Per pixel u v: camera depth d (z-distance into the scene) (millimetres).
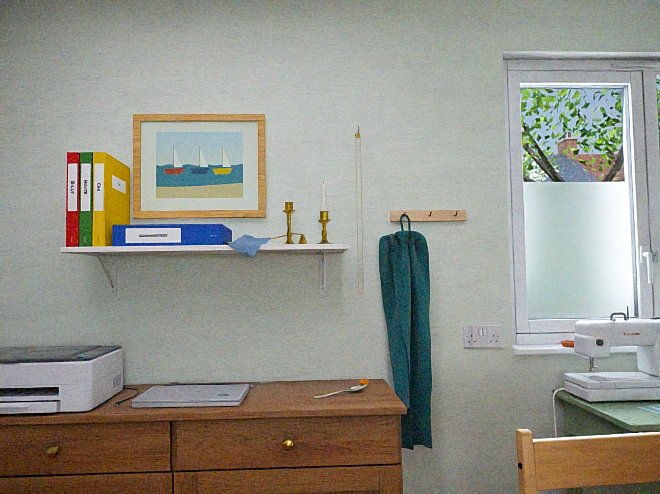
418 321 1989
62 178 2016
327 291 2040
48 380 1563
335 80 2087
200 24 2074
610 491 2050
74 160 1762
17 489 1533
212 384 1838
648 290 2182
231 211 2018
